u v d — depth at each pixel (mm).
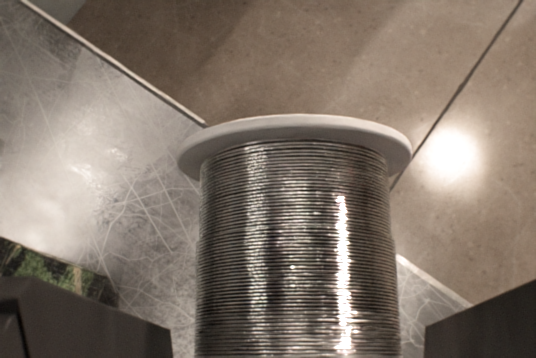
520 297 92
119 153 407
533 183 1164
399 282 370
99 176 405
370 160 159
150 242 392
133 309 383
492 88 1213
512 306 95
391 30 1262
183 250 388
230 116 1258
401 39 1256
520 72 1214
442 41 1246
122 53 1316
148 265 388
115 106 415
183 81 1287
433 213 1171
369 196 157
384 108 1227
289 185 150
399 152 167
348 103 1238
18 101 423
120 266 390
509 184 1168
